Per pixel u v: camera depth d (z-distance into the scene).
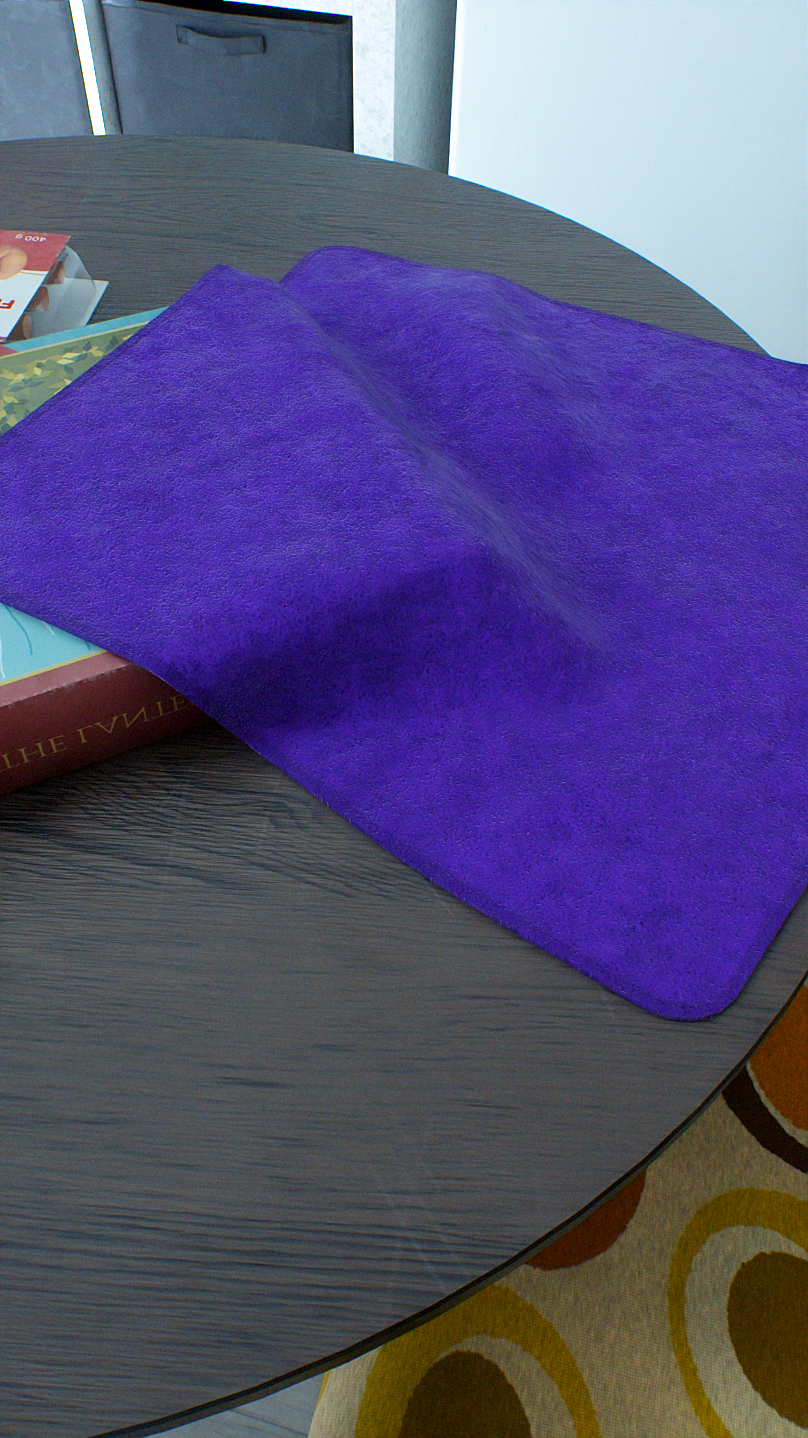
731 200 1.121
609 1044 0.323
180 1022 0.325
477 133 1.140
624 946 0.340
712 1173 0.419
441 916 0.349
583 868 0.358
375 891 0.354
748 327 1.212
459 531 0.398
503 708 0.397
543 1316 0.393
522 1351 0.386
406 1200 0.295
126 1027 0.324
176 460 0.422
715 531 0.463
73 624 0.367
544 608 0.405
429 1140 0.305
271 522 0.400
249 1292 0.280
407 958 0.340
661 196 1.136
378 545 0.393
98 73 1.412
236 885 0.355
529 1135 0.306
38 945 0.341
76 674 0.357
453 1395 0.380
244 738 0.384
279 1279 0.282
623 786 0.377
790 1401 0.370
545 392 0.501
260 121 1.415
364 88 1.325
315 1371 0.275
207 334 0.478
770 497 0.477
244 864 0.360
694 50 1.033
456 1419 0.375
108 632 0.365
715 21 1.012
